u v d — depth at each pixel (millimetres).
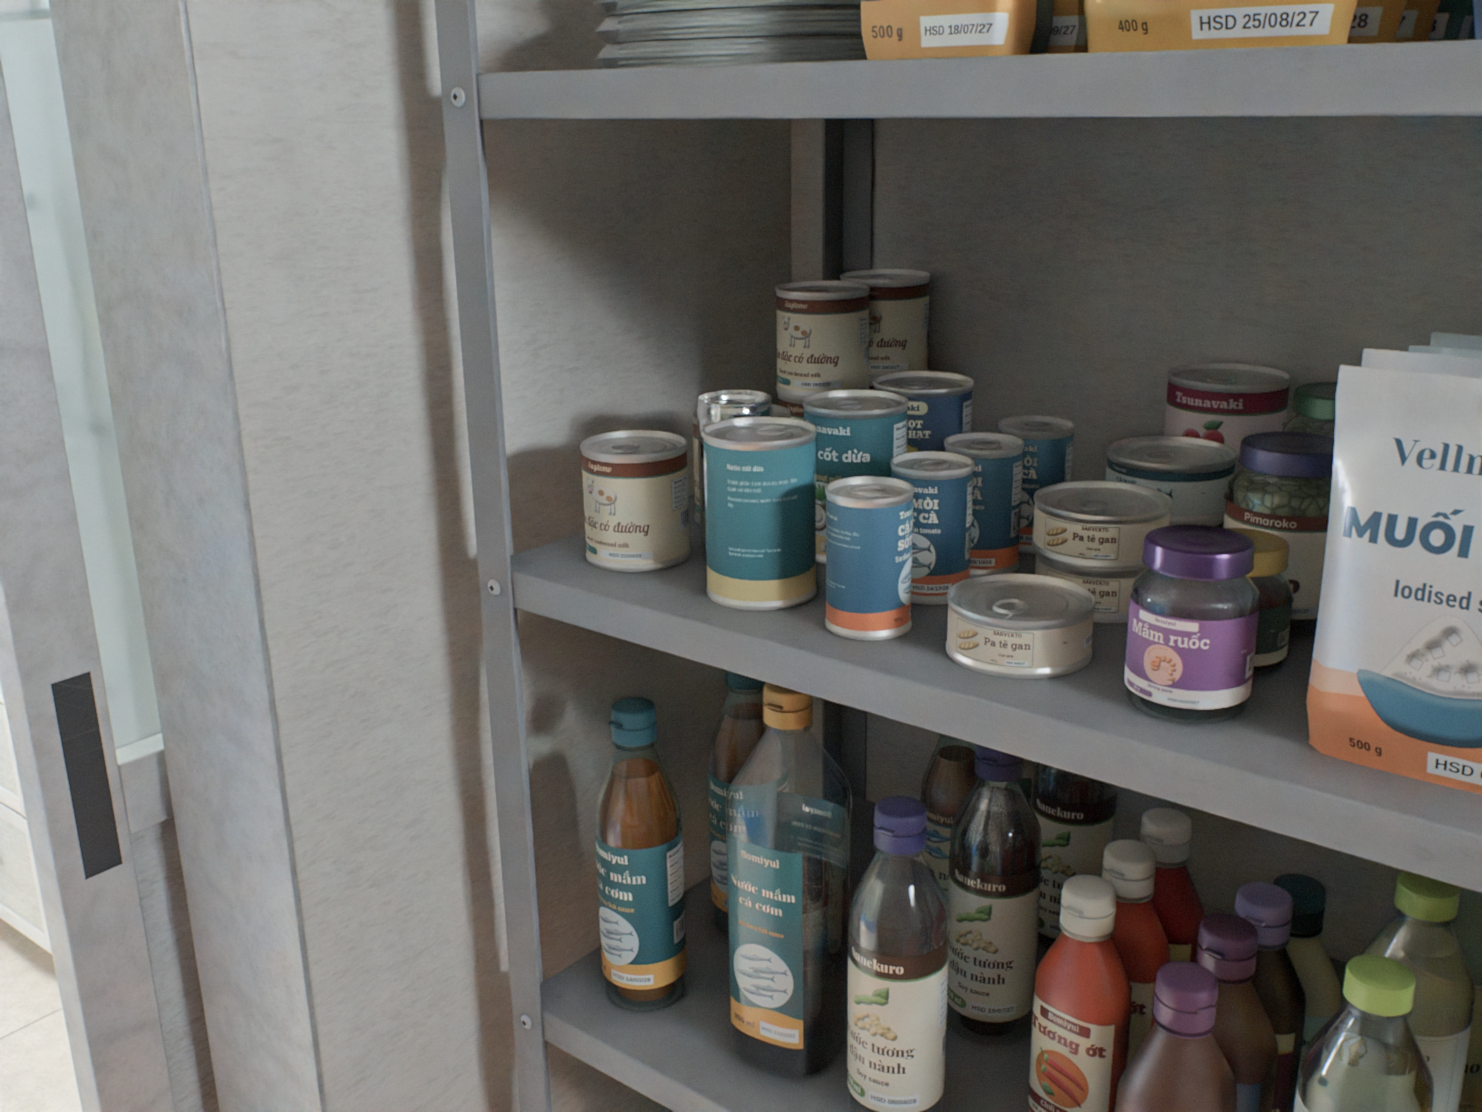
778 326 1153
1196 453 978
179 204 900
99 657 1068
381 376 1008
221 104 879
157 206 916
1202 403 1013
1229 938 854
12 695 1040
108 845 1100
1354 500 672
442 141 1012
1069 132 1143
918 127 1227
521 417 1117
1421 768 683
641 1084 1066
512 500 1126
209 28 864
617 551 1003
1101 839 1136
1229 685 741
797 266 1343
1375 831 664
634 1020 1109
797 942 999
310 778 1023
